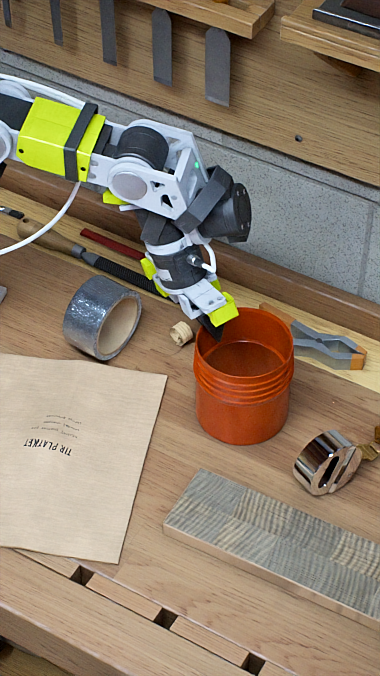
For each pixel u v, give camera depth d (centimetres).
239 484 155.3
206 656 143.3
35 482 156.6
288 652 143.6
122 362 170.7
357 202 168.3
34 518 153.9
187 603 147.5
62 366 169.6
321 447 152.5
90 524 153.9
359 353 175.0
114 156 142.8
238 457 160.7
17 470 157.9
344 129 159.3
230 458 160.6
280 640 144.5
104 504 155.7
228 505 153.4
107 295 165.3
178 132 145.9
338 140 160.8
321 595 145.8
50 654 149.1
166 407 165.8
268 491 157.4
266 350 163.9
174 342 173.0
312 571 147.6
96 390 166.9
